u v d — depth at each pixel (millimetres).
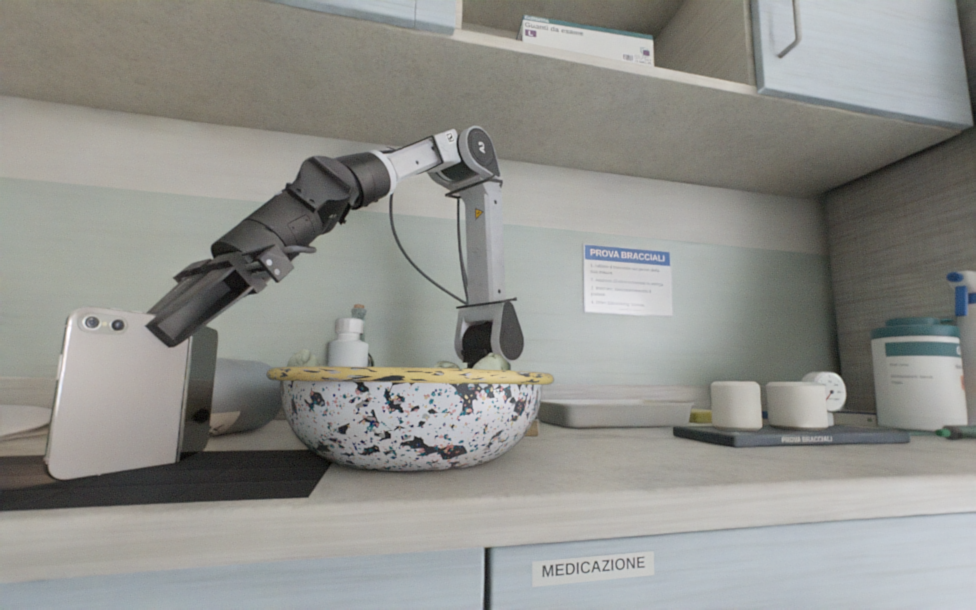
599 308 997
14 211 771
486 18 999
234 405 538
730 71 809
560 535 287
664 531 305
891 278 996
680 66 955
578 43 799
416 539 267
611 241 1033
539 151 958
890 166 1010
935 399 692
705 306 1068
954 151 897
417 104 799
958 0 904
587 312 990
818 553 358
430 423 328
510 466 390
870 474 367
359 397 323
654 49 1058
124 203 811
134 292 796
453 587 291
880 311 1015
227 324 824
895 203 996
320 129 880
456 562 294
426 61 690
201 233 834
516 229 982
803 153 951
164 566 237
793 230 1162
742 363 1071
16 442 495
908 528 382
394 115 832
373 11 601
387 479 331
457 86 749
